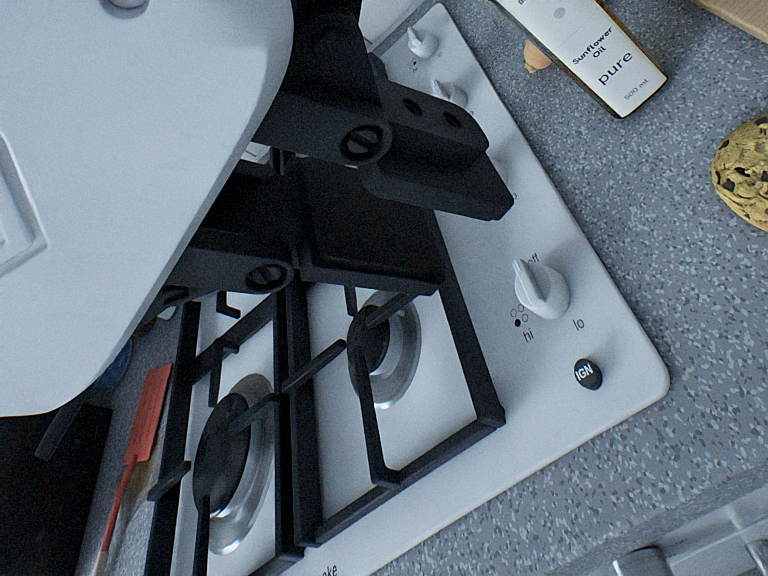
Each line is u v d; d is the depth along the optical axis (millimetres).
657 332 359
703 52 442
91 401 882
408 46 763
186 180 73
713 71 428
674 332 353
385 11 817
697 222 377
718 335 336
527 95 557
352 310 507
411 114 113
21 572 643
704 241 368
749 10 412
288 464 490
